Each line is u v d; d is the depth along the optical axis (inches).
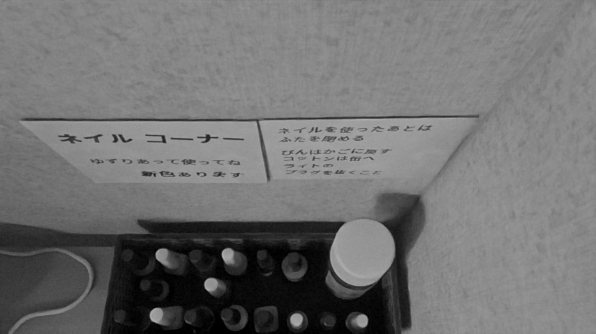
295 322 17.32
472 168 11.52
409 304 18.42
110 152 12.46
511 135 9.36
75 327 20.13
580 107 7.03
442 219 14.02
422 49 8.33
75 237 22.81
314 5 7.25
